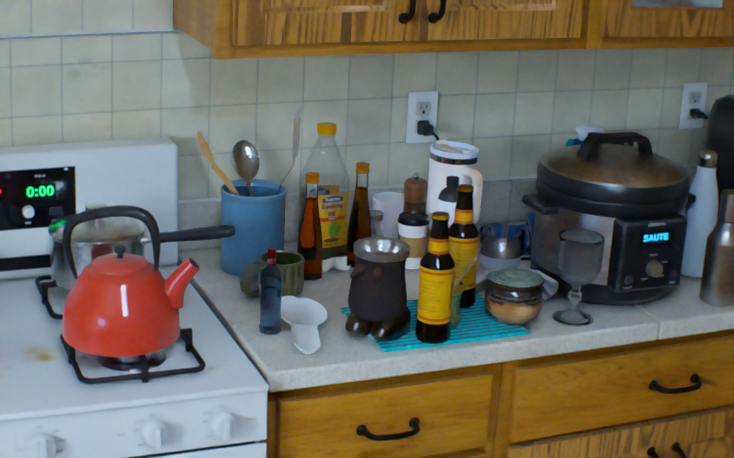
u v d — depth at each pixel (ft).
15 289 8.129
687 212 8.710
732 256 8.218
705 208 8.627
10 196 8.081
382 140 9.234
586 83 9.724
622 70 9.810
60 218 8.009
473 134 9.494
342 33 7.742
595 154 8.369
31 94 8.194
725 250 8.207
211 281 8.360
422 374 7.609
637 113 9.983
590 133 8.589
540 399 7.911
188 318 7.833
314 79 8.897
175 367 7.160
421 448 7.689
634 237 7.960
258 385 7.001
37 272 8.306
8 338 7.402
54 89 8.241
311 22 7.647
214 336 7.595
